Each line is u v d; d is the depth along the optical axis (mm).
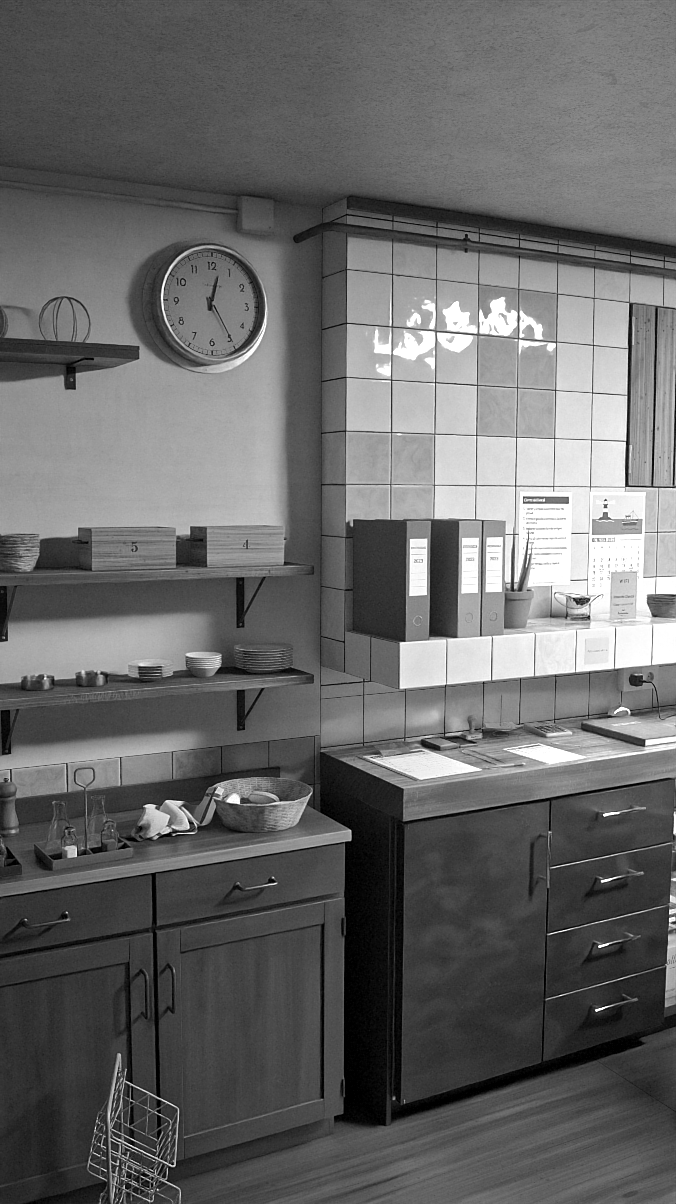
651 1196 2762
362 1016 3187
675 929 3584
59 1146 2607
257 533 2989
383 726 3451
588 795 3272
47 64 2091
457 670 3016
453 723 3576
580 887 3290
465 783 3026
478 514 3367
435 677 2984
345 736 3389
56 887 2535
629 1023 3444
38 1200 2657
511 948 3185
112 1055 2652
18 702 2671
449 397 3280
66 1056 2597
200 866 2711
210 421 3090
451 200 3098
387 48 2018
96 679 2834
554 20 1885
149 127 2471
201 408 3074
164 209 2971
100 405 2938
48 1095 2583
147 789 3081
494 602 3064
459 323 3274
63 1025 2587
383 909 3052
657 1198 2754
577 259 3405
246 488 3160
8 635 2877
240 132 2509
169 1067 2718
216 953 2761
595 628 3247
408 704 3487
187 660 2985
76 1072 2612
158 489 3036
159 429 3022
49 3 1821
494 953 3157
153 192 2953
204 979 2752
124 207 2919
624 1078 3344
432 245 3206
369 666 3064
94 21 1896
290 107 2341
